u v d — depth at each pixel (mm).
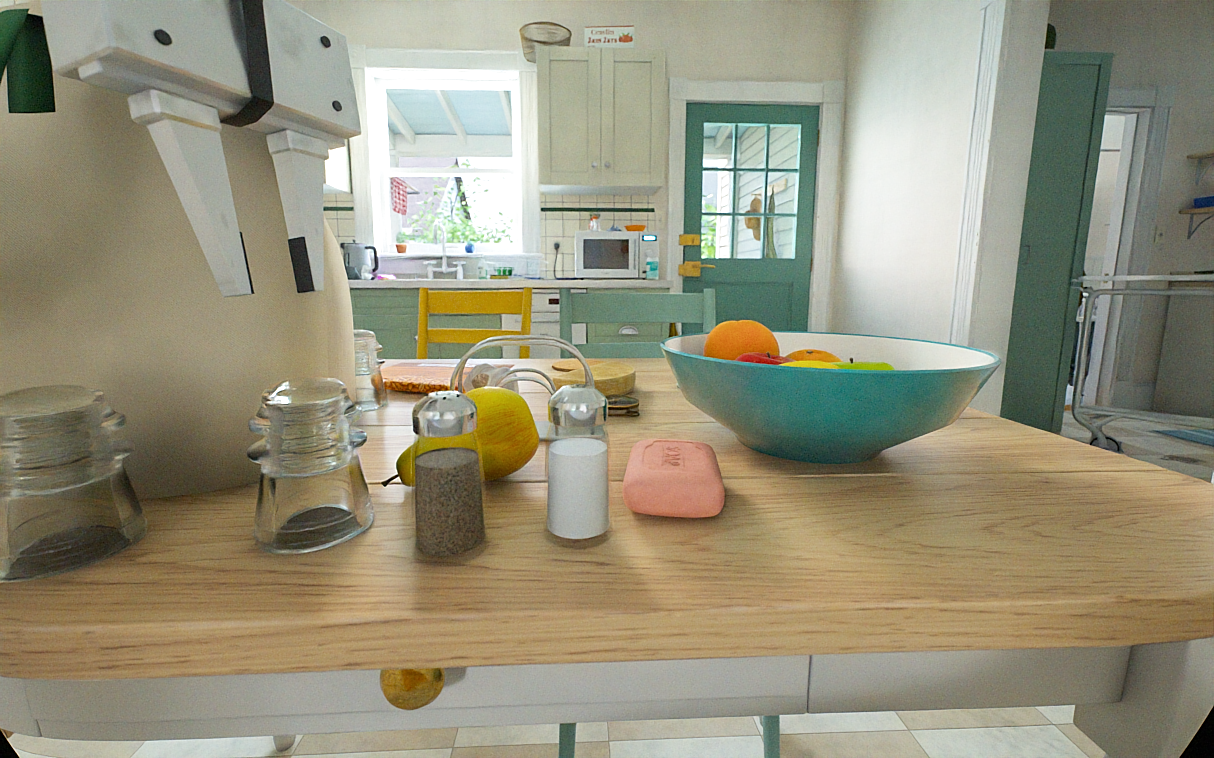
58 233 308
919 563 256
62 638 208
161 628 209
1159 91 3197
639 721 1007
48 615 215
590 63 2740
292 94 271
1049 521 301
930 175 2397
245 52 247
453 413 249
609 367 682
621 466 394
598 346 1169
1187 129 3266
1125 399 3475
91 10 196
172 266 309
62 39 203
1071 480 364
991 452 424
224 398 330
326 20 2941
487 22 2983
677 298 1184
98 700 285
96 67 203
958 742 965
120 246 306
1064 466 392
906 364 488
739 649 223
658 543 276
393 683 258
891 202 2692
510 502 328
